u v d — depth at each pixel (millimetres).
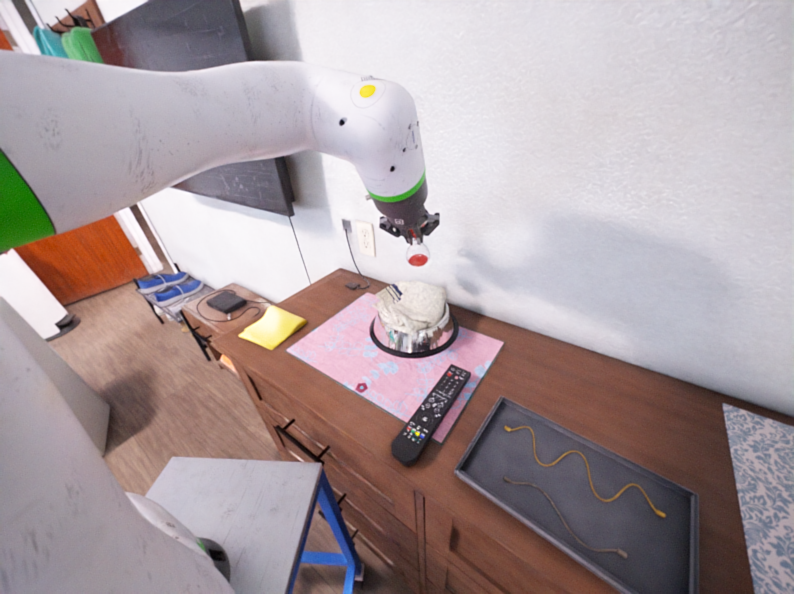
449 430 554
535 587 441
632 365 660
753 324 516
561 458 498
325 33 705
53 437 130
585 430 541
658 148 477
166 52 910
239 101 320
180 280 2176
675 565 381
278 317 838
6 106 190
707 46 402
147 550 184
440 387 609
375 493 674
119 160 241
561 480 470
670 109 449
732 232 475
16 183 198
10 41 2051
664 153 476
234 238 1528
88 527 144
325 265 1175
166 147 270
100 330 2322
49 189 212
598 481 466
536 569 389
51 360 1402
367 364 701
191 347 2102
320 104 371
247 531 530
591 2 442
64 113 211
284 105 357
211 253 1813
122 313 2504
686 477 469
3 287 2013
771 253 462
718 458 490
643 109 465
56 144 208
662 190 499
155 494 589
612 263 594
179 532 357
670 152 471
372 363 703
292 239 1221
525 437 531
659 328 603
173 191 1684
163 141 266
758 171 429
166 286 1958
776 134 405
